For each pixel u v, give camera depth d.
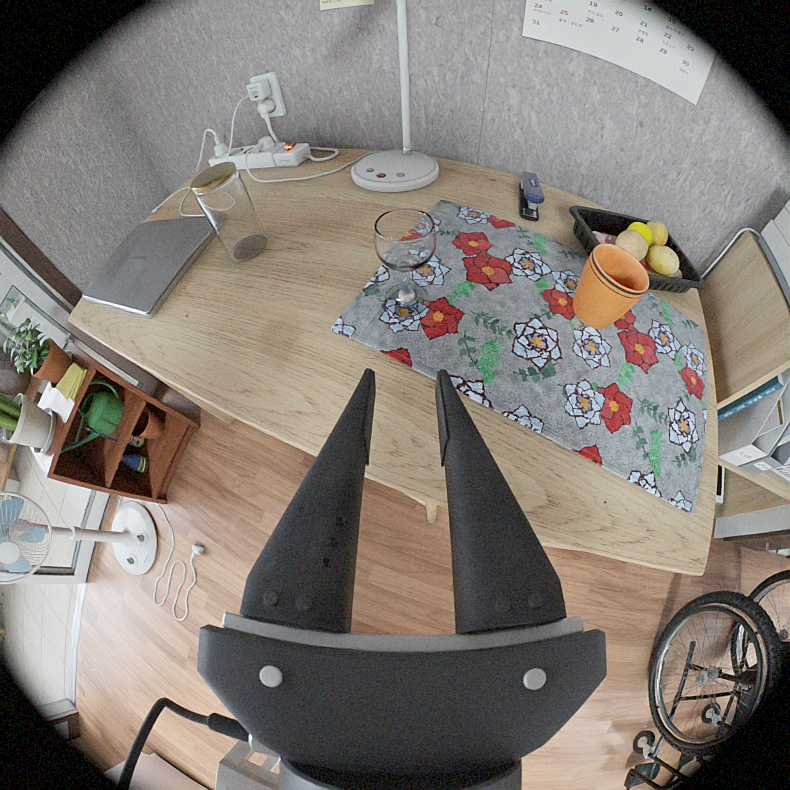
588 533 0.251
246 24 0.252
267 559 0.080
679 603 0.728
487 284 0.356
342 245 0.399
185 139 0.569
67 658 0.620
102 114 0.369
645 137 0.285
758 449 0.385
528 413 0.295
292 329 0.349
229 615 0.071
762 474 0.456
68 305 0.621
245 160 0.467
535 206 0.388
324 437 0.300
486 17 0.212
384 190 0.444
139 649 0.732
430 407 0.306
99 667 0.650
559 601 0.069
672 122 0.229
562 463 0.279
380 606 0.847
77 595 0.785
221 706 0.672
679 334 0.325
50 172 0.331
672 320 0.334
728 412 0.442
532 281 0.358
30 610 0.681
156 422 0.945
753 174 0.188
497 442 0.290
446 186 0.452
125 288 0.392
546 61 0.252
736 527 0.689
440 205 0.422
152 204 0.767
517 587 0.073
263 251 0.408
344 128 0.503
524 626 0.071
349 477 0.104
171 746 0.533
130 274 0.406
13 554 0.309
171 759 0.493
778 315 0.217
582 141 0.360
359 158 0.501
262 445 1.056
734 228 0.300
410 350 0.325
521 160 0.454
